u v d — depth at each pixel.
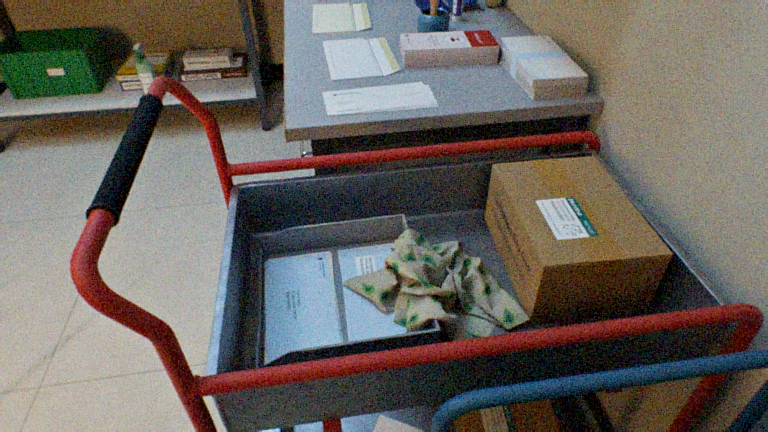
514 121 0.995
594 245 0.742
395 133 0.997
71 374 1.501
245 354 0.758
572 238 0.755
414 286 0.780
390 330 0.778
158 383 1.473
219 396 0.605
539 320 0.790
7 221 2.045
